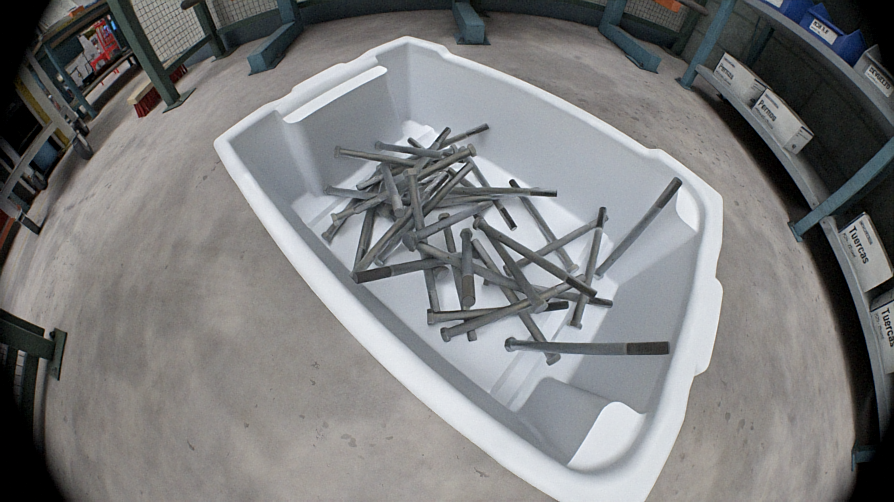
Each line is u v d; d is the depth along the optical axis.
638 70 0.756
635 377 0.174
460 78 0.362
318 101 0.297
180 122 0.539
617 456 0.122
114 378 0.196
